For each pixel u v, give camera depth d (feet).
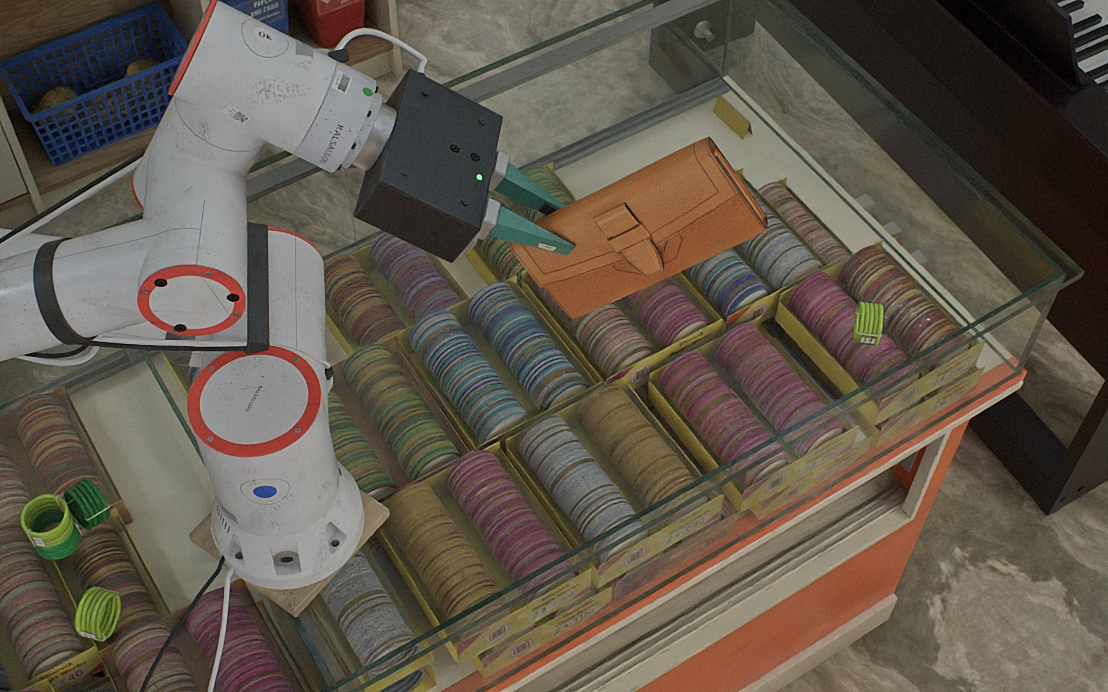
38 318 3.445
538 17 10.877
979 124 7.367
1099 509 8.297
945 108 7.571
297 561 4.387
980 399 5.769
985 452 8.534
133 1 9.655
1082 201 6.888
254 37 3.381
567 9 10.936
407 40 10.709
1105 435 7.676
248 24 3.394
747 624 6.602
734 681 7.155
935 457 6.404
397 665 4.326
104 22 9.550
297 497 4.134
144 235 3.411
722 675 6.961
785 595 6.595
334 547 4.415
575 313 3.960
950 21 7.236
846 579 6.992
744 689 7.339
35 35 9.402
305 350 4.196
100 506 4.409
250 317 4.146
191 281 3.356
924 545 8.150
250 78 3.368
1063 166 6.910
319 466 4.131
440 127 3.634
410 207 3.488
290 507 4.155
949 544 8.155
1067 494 8.134
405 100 3.617
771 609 6.647
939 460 6.492
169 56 9.851
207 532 4.539
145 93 9.415
